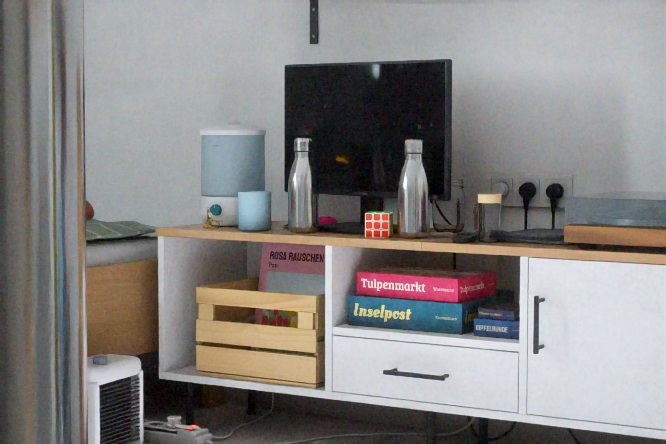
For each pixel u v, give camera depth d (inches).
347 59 148.47
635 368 117.41
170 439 138.17
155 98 161.69
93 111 166.48
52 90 3.58
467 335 127.34
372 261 138.34
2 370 3.62
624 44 133.05
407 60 133.34
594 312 118.96
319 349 134.36
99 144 166.30
